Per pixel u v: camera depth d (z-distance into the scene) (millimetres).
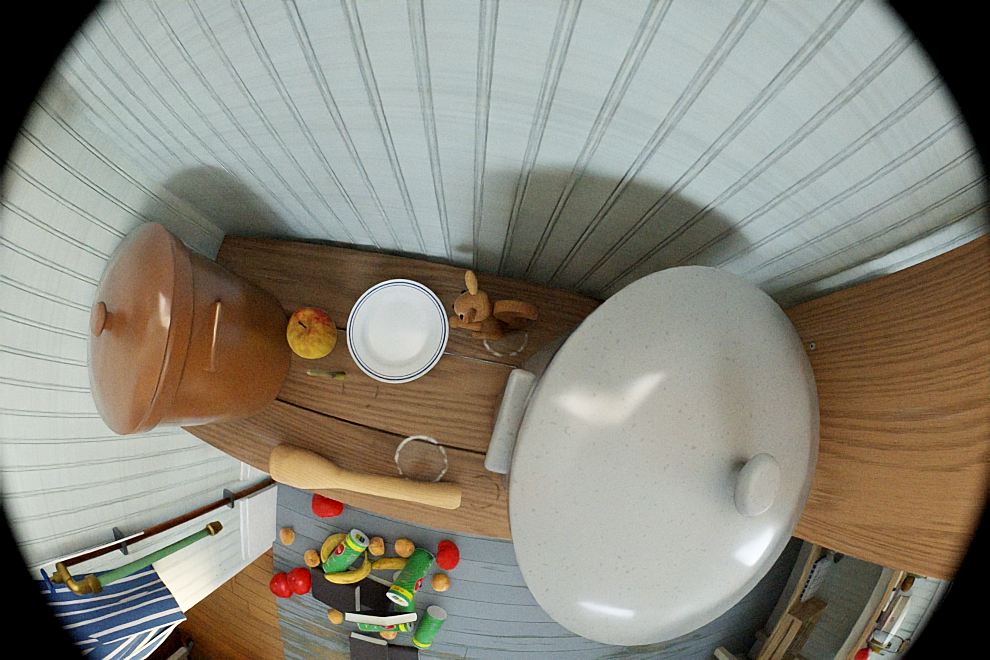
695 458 136
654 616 126
